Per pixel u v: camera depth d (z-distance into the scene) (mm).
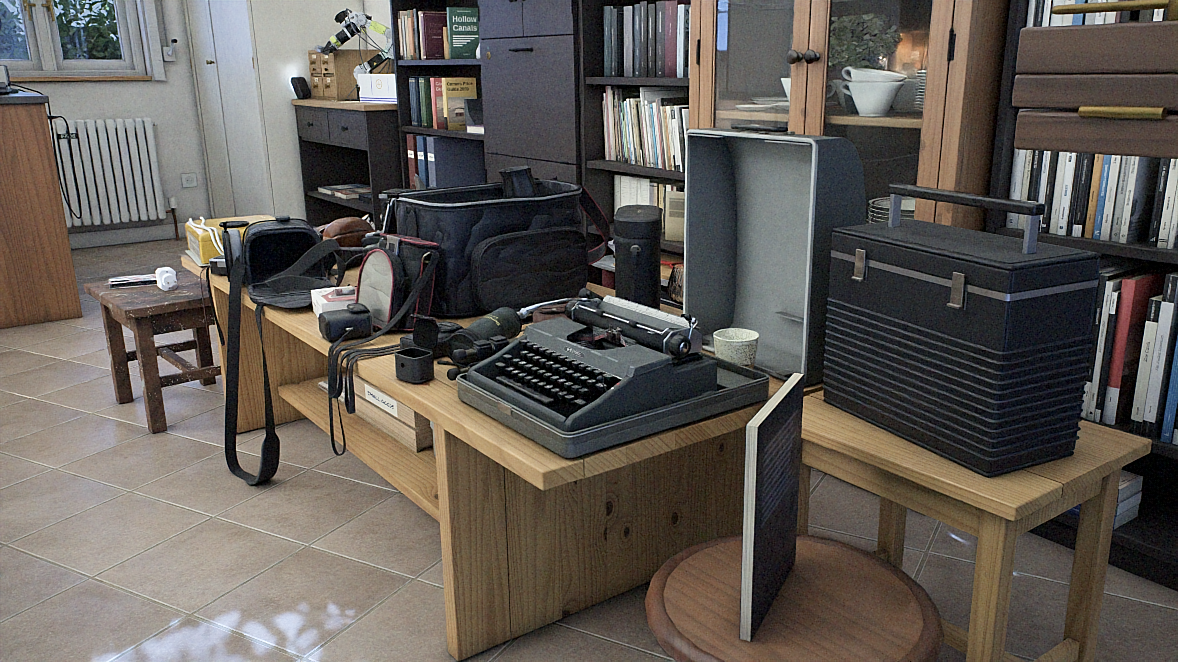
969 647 1319
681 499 1944
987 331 1240
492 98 3588
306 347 2819
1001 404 1249
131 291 2840
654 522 1911
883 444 1391
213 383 3193
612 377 1416
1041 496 1229
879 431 1439
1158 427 1896
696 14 2523
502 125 3564
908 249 1347
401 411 2323
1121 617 1811
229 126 5383
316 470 2504
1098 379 1955
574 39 3116
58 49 5471
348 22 4559
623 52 3076
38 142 3844
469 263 2078
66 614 1867
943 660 1685
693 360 1503
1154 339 1852
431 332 1695
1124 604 1853
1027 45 635
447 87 3966
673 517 1941
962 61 1935
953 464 1320
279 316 2159
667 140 2894
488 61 3565
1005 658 1453
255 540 2139
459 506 1616
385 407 2393
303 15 4923
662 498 1910
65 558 2078
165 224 5870
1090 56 604
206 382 3177
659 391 1438
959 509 1303
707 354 1683
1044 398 1285
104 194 5526
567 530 1775
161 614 1859
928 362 1340
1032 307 1230
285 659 1711
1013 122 2005
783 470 1304
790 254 1790
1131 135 592
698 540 2003
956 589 1907
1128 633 1761
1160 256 1799
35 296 3953
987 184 2069
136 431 2790
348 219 2828
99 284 2935
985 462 1273
